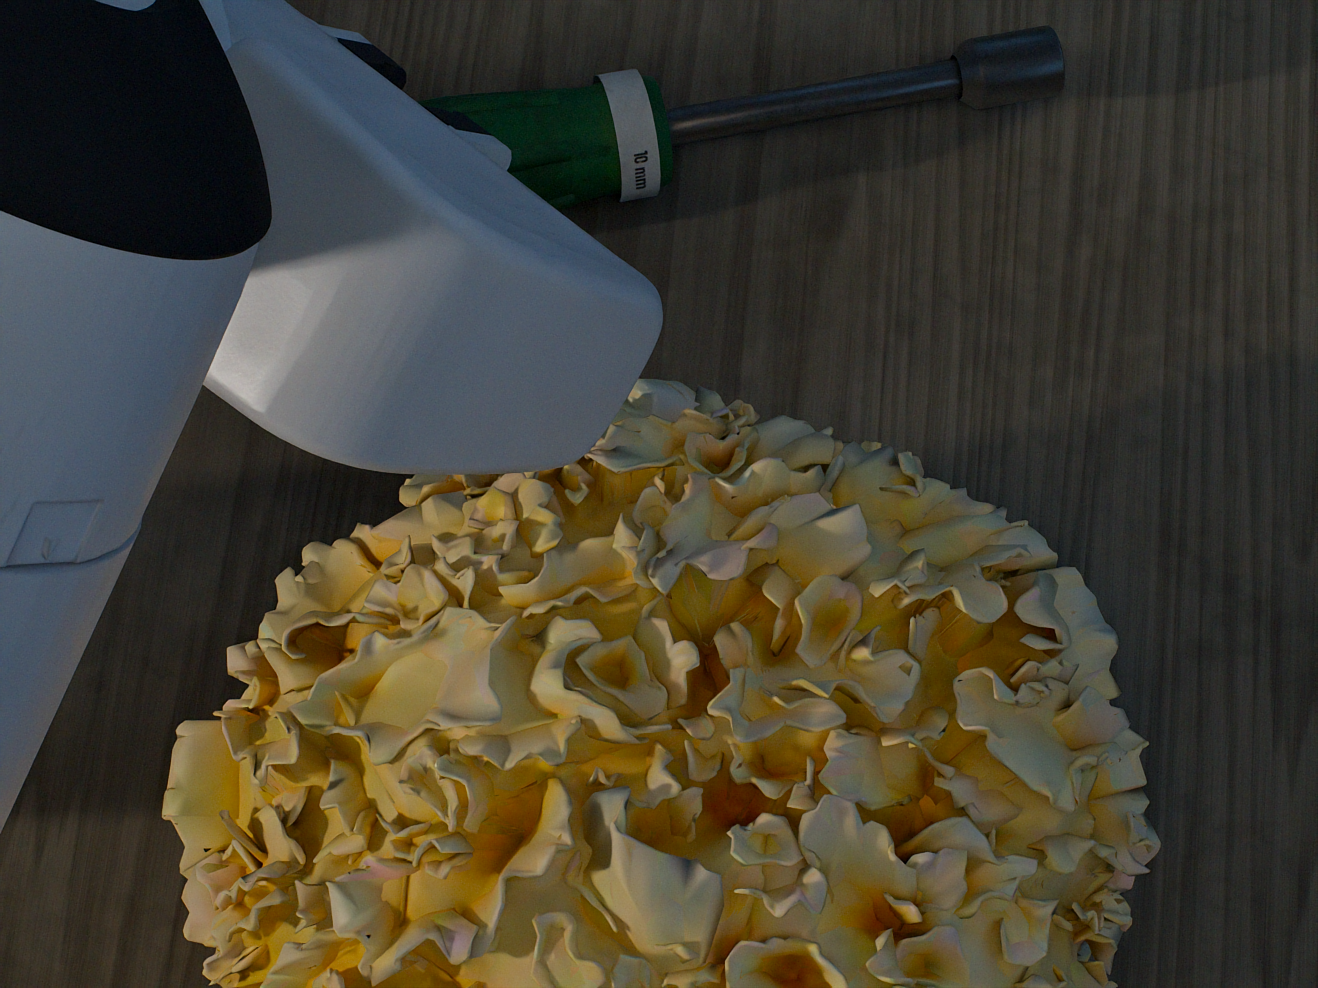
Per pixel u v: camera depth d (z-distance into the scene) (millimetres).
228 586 674
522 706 564
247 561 676
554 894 553
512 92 693
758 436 620
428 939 555
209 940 591
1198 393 707
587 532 593
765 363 702
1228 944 662
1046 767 578
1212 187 725
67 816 654
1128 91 733
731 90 725
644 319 548
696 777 560
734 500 593
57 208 355
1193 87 734
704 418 610
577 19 729
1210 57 738
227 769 596
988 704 576
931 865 556
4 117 353
